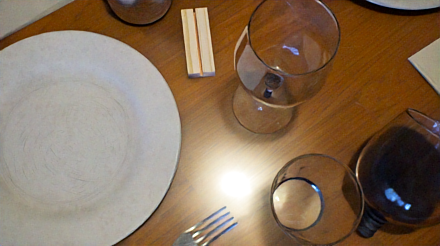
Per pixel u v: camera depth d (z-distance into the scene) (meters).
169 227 0.440
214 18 0.497
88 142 0.448
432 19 0.504
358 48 0.493
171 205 0.445
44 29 0.487
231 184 0.452
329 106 0.475
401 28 0.500
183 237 0.433
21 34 0.485
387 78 0.485
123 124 0.453
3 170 0.438
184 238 0.433
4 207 0.424
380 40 0.496
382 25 0.500
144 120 0.450
